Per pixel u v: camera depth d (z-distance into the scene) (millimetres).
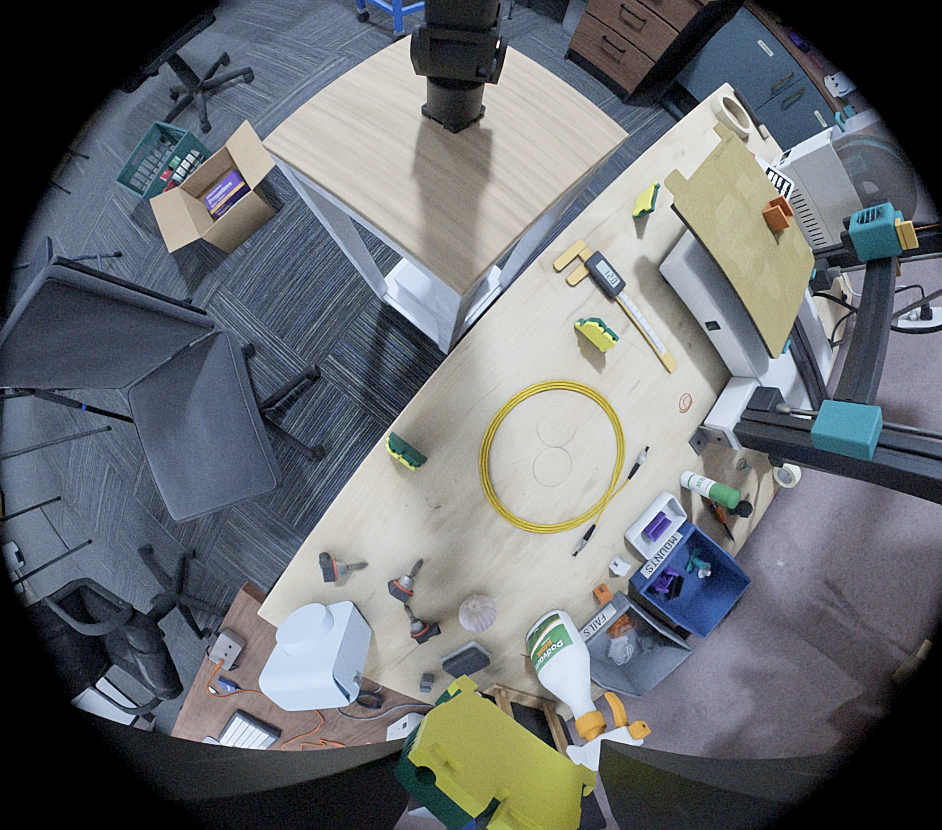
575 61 933
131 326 337
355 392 1071
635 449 375
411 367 1089
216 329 940
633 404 365
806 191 302
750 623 352
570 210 1080
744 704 261
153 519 981
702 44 683
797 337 312
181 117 676
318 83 805
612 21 603
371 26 759
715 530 428
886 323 151
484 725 54
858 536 265
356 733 465
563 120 261
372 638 363
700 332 368
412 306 917
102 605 518
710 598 418
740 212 246
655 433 377
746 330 311
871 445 140
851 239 186
